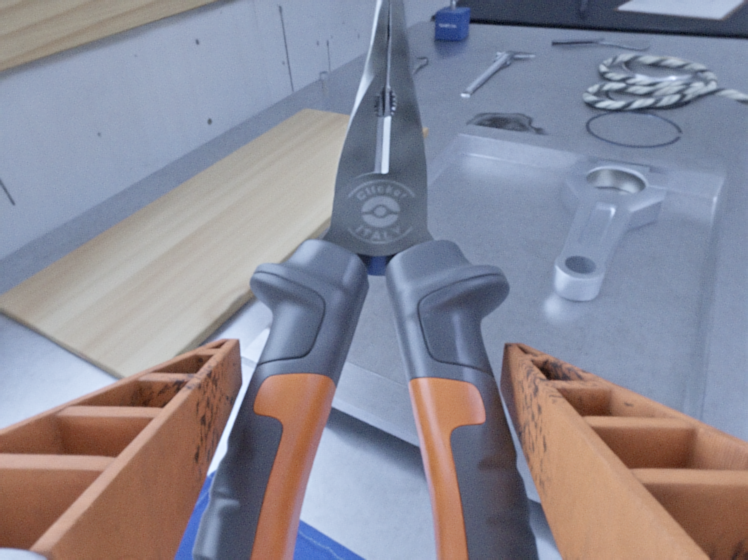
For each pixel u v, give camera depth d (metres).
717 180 0.527
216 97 0.765
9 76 0.523
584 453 0.073
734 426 0.336
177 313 0.449
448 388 0.103
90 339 0.431
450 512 0.093
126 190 0.664
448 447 0.098
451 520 0.092
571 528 0.077
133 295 0.473
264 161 0.672
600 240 0.466
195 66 0.717
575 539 0.075
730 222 0.510
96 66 0.597
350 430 0.356
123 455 0.067
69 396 0.400
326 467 0.336
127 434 0.080
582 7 1.162
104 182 0.648
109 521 0.060
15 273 0.537
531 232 0.516
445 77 0.908
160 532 0.075
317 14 0.911
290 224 0.548
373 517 0.308
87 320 0.451
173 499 0.080
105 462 0.066
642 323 0.408
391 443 0.346
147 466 0.070
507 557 0.089
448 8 1.079
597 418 0.079
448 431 0.099
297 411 0.104
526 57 0.960
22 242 0.581
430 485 0.099
